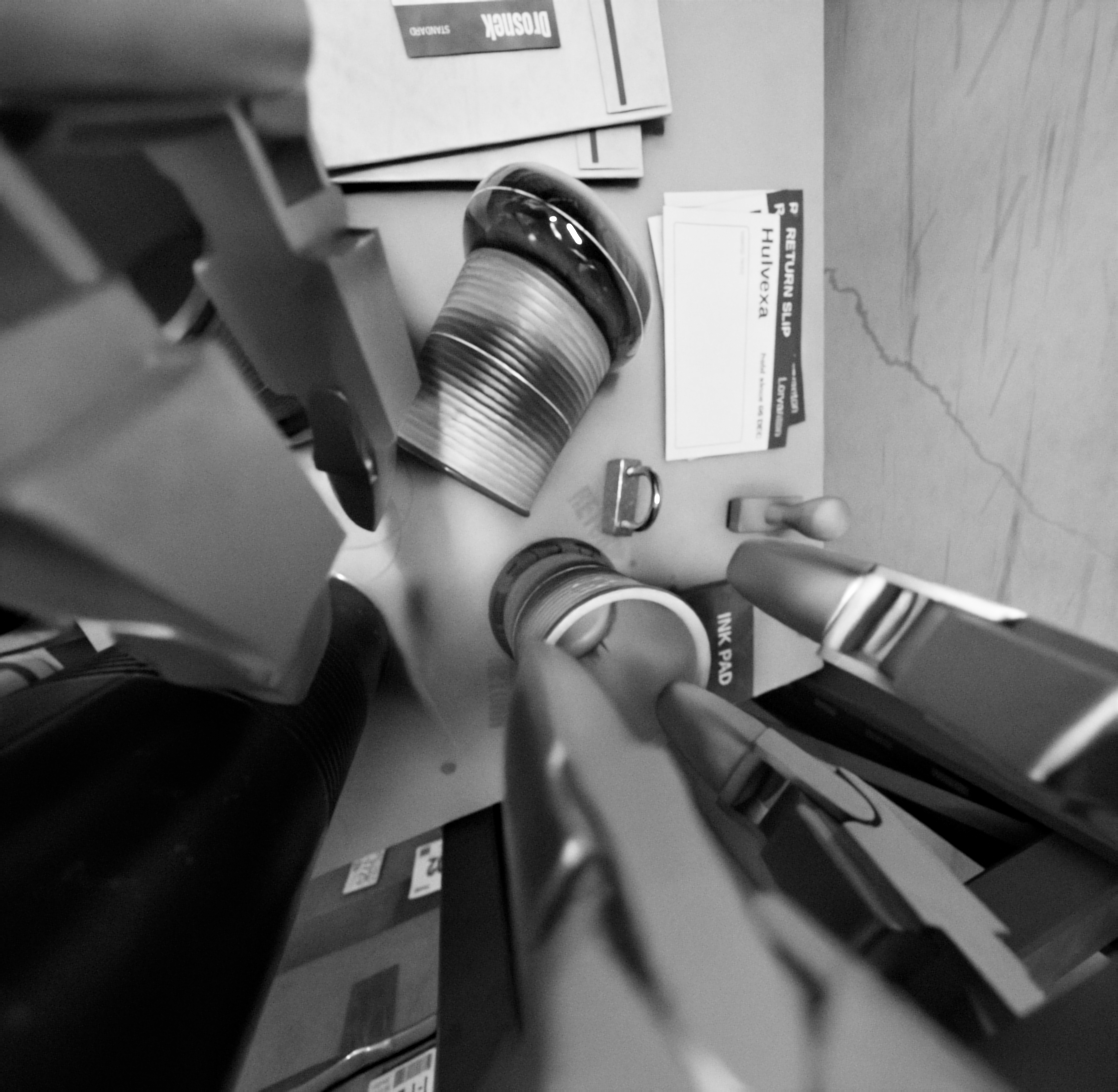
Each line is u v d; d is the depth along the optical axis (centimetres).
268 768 9.2
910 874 7.4
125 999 5.2
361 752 24.5
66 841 5.8
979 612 7.0
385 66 15.8
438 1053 16.8
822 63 21.8
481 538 23.2
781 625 31.5
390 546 22.0
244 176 5.0
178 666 5.3
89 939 5.2
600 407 23.2
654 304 22.6
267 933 7.6
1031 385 23.3
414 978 34.3
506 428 14.2
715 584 27.8
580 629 25.9
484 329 13.4
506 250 13.2
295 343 6.8
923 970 7.3
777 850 8.9
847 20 26.7
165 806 7.0
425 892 41.0
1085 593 23.6
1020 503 25.2
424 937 37.3
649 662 19.0
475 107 16.9
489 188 12.7
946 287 25.7
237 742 9.0
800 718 39.3
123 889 5.8
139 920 5.7
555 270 13.0
